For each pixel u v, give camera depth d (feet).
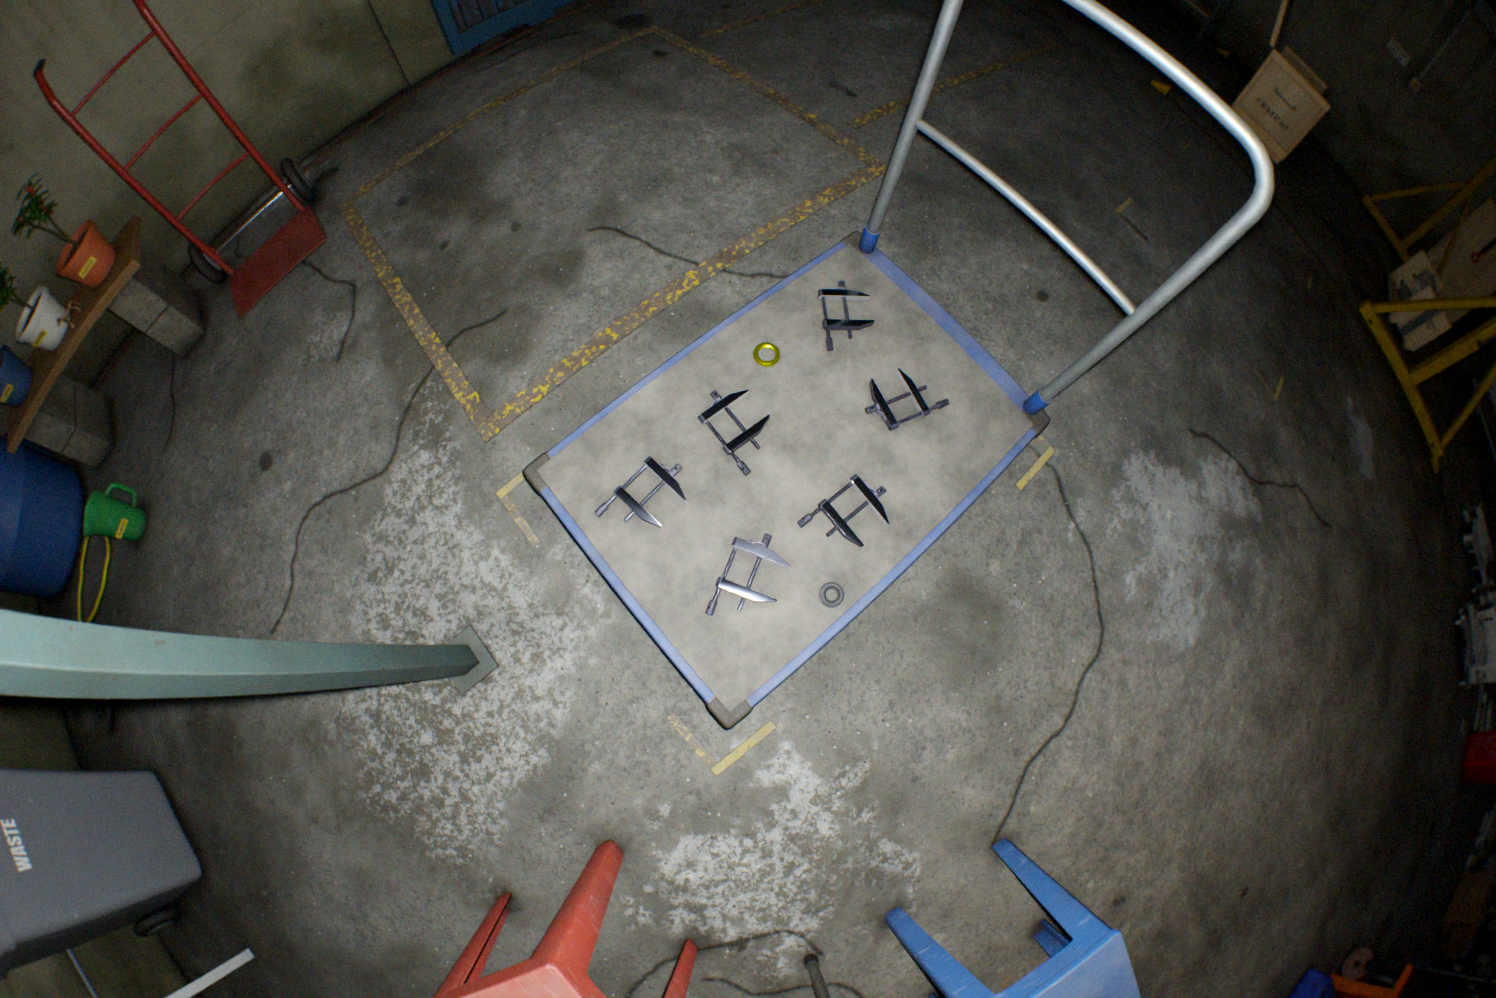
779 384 3.337
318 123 4.762
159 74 2.593
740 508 3.152
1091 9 1.216
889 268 3.568
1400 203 4.358
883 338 3.411
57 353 2.833
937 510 3.128
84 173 2.594
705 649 2.964
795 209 4.443
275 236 4.642
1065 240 2.225
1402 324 4.164
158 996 2.089
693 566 3.077
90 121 2.236
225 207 4.612
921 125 2.429
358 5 3.793
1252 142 1.057
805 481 3.184
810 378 3.345
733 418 3.247
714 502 3.164
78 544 3.814
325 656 1.982
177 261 4.538
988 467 3.187
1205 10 5.714
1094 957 1.703
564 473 3.223
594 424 3.296
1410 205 4.062
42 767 2.569
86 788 2.228
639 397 3.332
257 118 4.058
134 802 2.700
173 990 2.333
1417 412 3.758
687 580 3.058
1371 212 5.099
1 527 2.563
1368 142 4.335
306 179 4.556
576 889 2.638
